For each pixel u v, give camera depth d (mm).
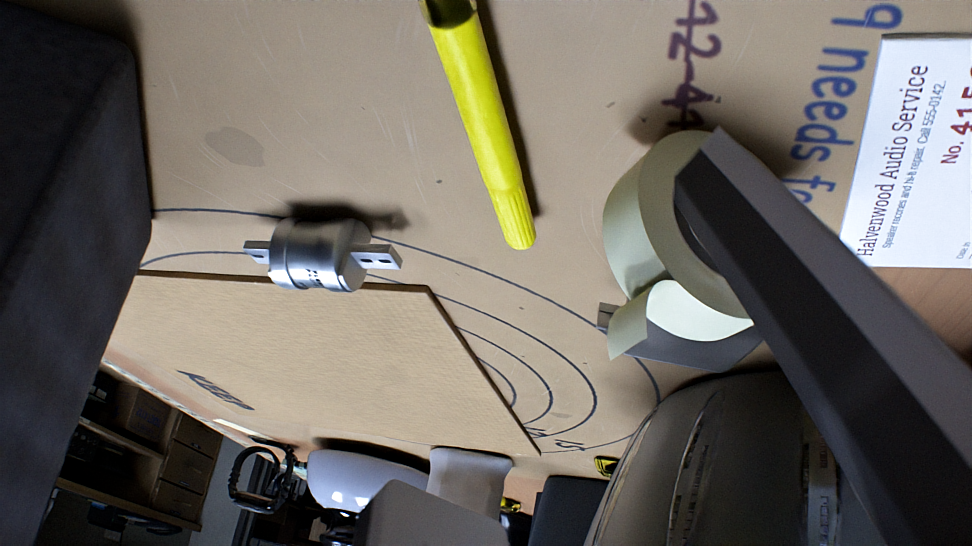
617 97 186
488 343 368
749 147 193
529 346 361
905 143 173
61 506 3806
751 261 52
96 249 223
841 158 187
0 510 190
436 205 254
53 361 209
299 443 756
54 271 186
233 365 496
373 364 425
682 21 158
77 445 2872
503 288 306
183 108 227
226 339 441
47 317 191
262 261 288
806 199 208
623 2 157
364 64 193
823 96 168
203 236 317
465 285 310
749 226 55
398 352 396
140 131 231
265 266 334
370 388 475
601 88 184
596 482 626
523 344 360
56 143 174
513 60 181
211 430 3705
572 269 278
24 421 194
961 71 146
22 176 167
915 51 145
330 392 507
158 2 182
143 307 419
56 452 243
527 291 304
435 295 326
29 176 168
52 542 3702
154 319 436
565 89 187
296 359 449
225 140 241
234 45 195
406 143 224
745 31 156
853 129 176
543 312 320
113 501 2922
